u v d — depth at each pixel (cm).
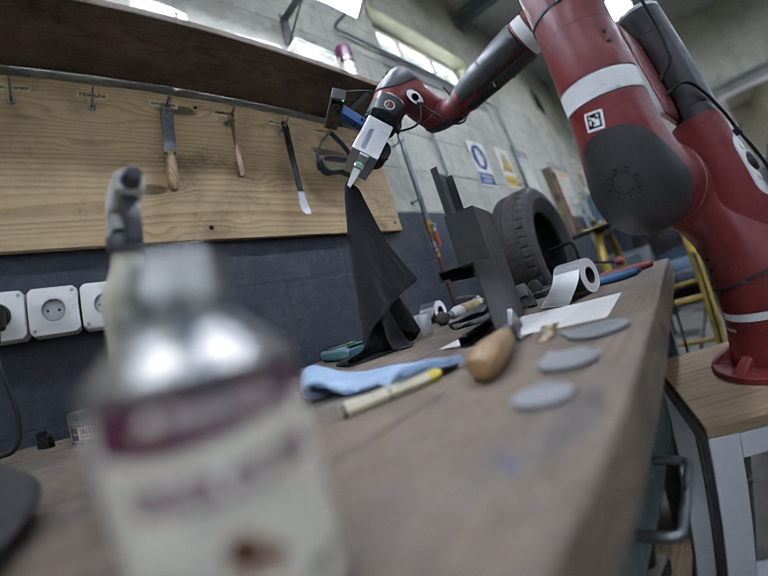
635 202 36.1
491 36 326.8
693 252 116.5
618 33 36.7
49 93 57.4
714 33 299.3
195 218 73.1
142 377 6.9
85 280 56.4
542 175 273.4
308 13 131.4
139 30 60.7
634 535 21.6
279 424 8.3
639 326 26.2
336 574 7.8
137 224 25.3
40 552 11.2
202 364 7.4
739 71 288.3
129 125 68.3
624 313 33.0
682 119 44.0
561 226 138.5
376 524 11.3
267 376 8.6
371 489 14.1
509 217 115.3
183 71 76.1
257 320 78.1
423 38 206.2
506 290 53.8
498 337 29.4
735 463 30.1
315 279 93.0
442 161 159.0
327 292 94.1
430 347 54.8
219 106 86.2
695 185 36.0
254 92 92.3
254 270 81.7
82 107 61.8
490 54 65.8
